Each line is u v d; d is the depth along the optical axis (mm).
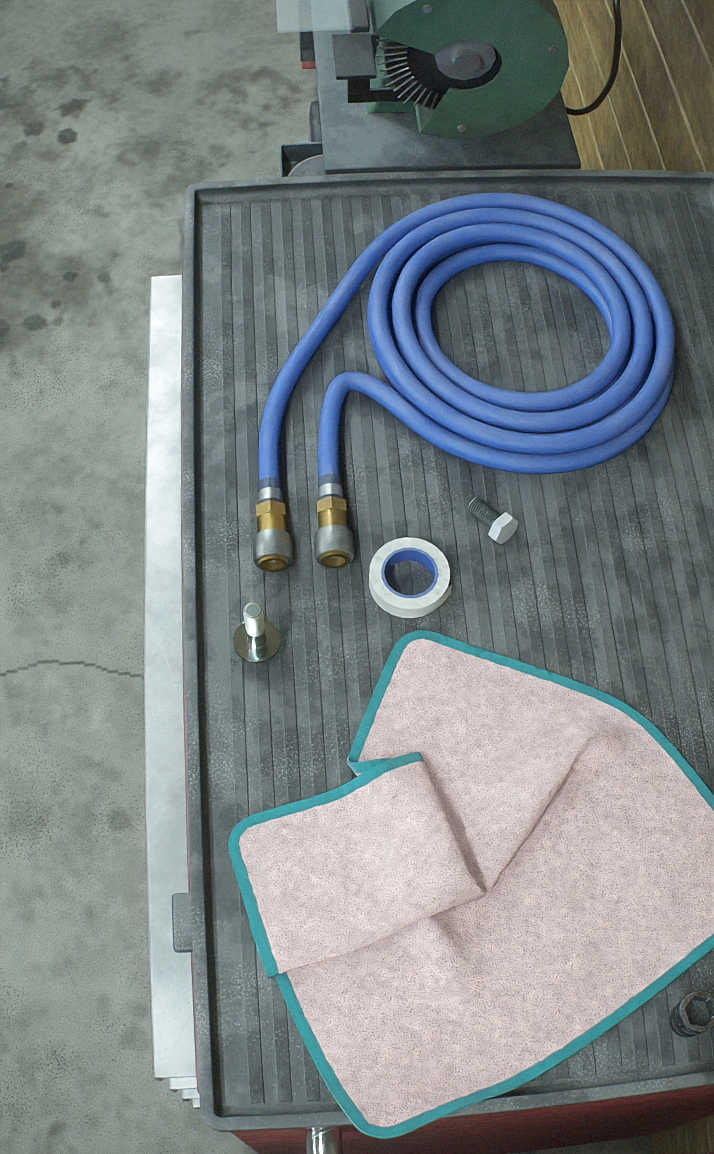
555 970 737
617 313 932
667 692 821
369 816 777
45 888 1708
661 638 839
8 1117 1559
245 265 983
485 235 971
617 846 772
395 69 1049
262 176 2313
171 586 919
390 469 897
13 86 2450
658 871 764
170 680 886
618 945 743
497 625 844
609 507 885
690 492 891
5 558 1942
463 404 894
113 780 1782
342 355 942
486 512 869
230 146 2352
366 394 922
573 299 971
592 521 879
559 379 934
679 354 947
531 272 983
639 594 855
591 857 769
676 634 840
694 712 815
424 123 1092
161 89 2434
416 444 907
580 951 742
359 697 820
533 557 867
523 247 977
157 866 825
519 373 936
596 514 883
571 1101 692
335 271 980
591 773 794
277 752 803
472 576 860
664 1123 1183
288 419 917
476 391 906
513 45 1011
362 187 1019
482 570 861
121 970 1658
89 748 1803
